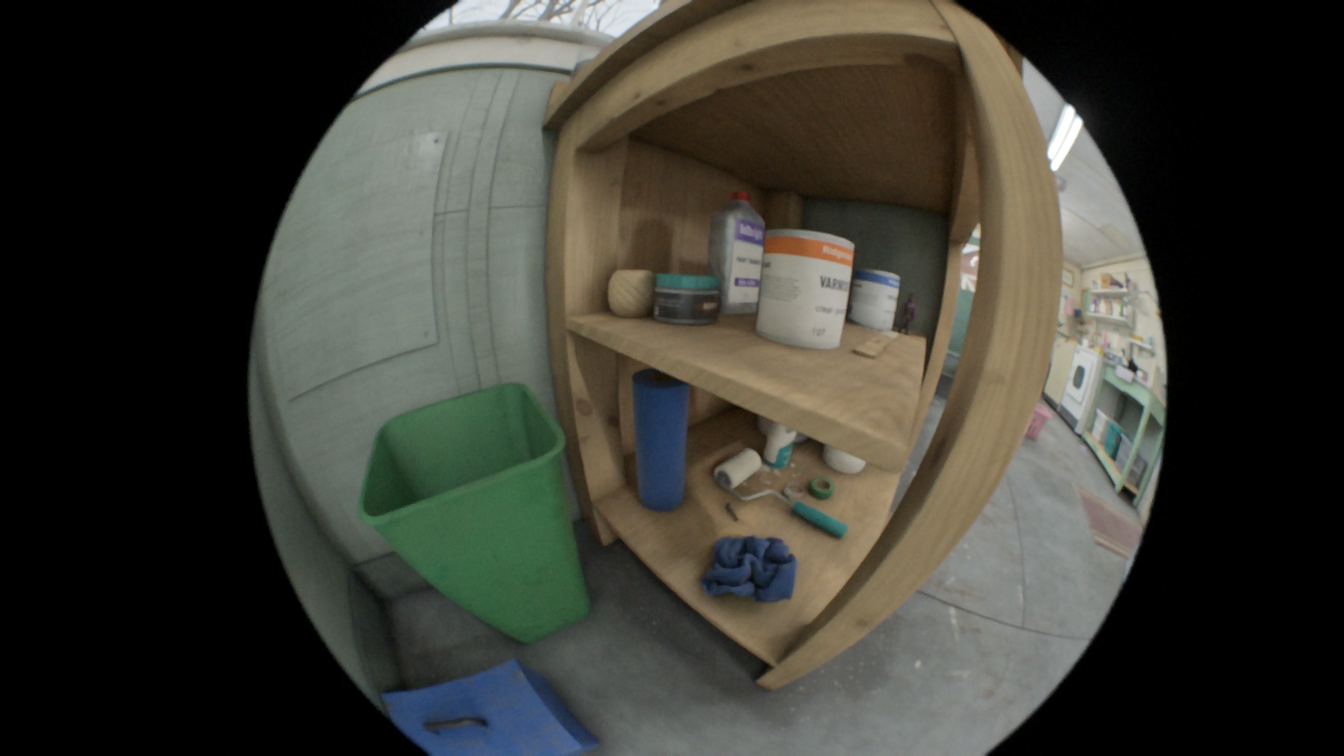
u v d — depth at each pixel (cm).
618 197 36.2
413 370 29.0
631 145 40.5
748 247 43.6
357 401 20.6
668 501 51.5
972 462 9.8
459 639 25.1
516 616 27.3
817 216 72.3
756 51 9.7
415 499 25.6
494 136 23.9
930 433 117.4
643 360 26.3
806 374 21.7
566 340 39.3
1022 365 7.2
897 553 13.4
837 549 44.4
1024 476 76.6
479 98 17.2
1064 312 168.6
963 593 39.3
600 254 38.2
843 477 64.2
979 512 9.5
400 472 23.7
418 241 23.0
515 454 41.8
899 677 25.9
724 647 38.8
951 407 14.0
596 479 51.5
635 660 34.5
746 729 22.3
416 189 18.6
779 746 18.1
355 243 13.2
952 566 48.4
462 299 32.9
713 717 24.8
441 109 13.2
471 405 34.6
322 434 13.7
